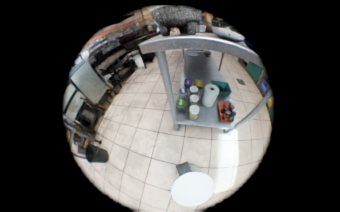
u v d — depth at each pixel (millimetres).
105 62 1086
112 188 553
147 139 928
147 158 799
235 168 535
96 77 1038
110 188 546
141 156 819
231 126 626
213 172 594
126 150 877
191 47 180
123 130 1048
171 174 669
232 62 1690
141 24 2687
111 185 582
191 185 300
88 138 751
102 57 1002
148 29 2073
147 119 1086
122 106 1322
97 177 621
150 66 2010
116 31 2378
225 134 784
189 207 386
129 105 1300
